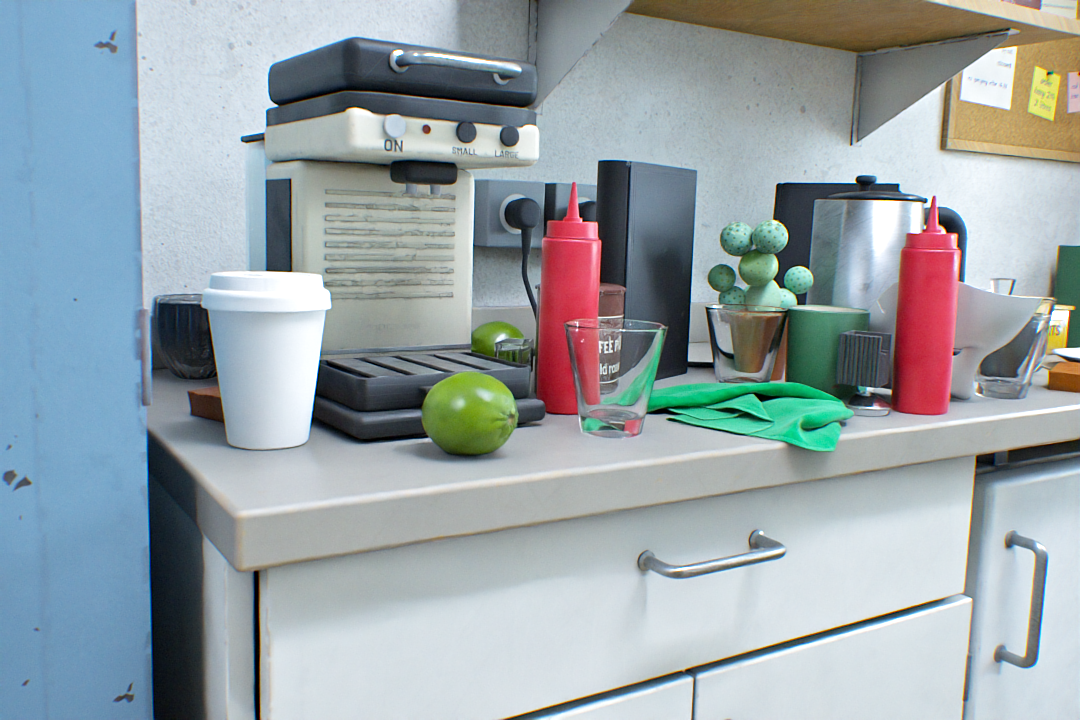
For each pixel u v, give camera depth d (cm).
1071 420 101.8
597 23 116.6
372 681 65.1
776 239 106.5
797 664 87.3
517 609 70.5
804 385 92.5
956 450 92.1
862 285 113.8
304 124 79.5
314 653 62.6
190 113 107.4
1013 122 182.9
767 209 154.3
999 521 104.6
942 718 100.1
